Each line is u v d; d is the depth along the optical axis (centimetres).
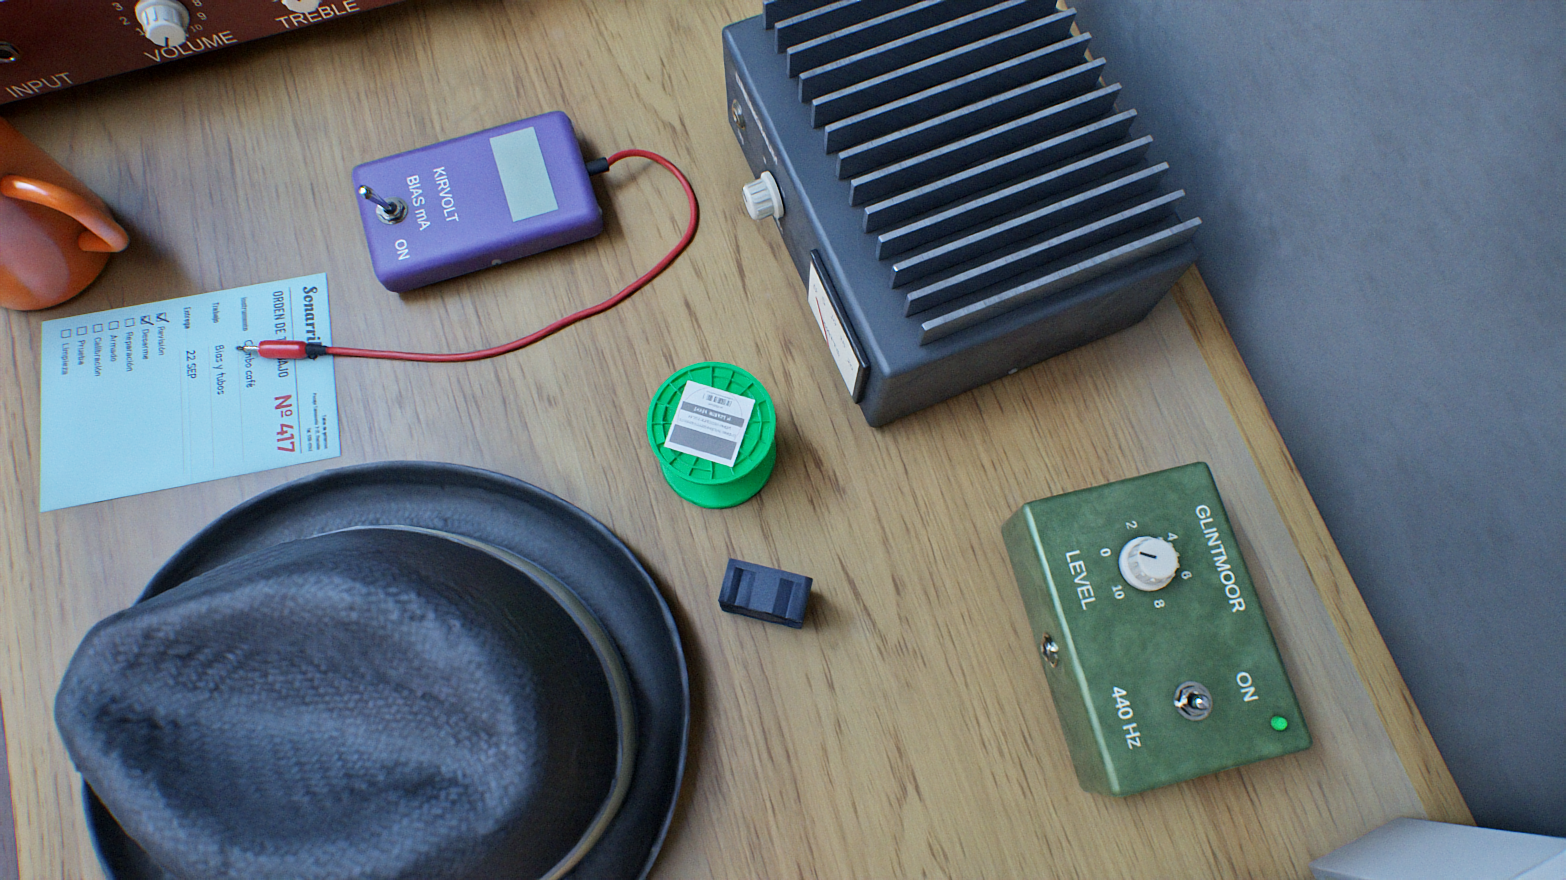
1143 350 52.6
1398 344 41.3
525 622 40.0
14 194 46.0
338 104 56.5
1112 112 47.3
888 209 43.9
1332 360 45.6
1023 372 52.2
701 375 46.7
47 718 46.8
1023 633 48.3
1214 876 45.2
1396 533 45.1
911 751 46.7
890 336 43.9
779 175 48.2
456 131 56.1
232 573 40.6
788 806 45.9
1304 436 49.5
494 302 53.1
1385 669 48.0
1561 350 34.1
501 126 53.1
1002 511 50.0
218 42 54.7
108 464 50.2
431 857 34.3
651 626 47.3
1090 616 43.1
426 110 56.4
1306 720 47.2
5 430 50.8
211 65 57.1
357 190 51.9
